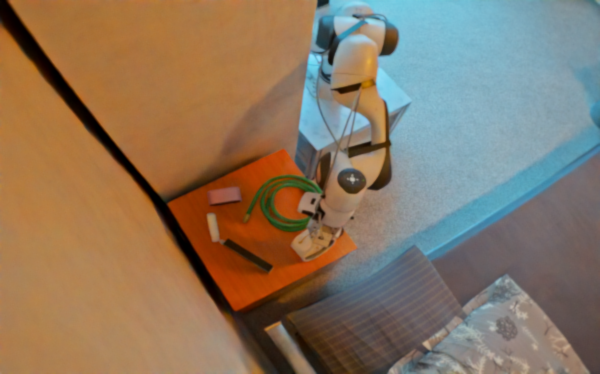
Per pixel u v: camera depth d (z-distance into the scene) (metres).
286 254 1.408
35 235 0.314
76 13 0.636
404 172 2.100
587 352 1.302
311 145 1.729
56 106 0.722
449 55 2.359
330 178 1.097
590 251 1.437
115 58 0.780
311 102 1.779
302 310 1.314
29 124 0.479
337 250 1.415
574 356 1.234
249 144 1.468
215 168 1.511
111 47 0.749
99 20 0.675
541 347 1.223
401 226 2.003
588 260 1.425
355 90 1.075
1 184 0.302
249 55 0.995
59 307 0.276
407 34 2.405
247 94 1.157
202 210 1.456
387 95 1.798
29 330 0.217
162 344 0.469
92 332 0.303
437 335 1.220
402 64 2.327
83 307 0.319
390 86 1.815
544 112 2.243
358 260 1.945
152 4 0.705
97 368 0.269
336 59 1.097
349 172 1.063
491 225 1.470
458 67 2.331
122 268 0.522
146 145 1.133
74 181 0.549
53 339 0.237
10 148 0.367
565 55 2.398
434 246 1.971
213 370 0.639
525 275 1.407
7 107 0.422
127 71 0.832
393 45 1.140
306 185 1.480
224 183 1.492
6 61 0.516
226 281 1.374
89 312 0.325
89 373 0.252
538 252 1.436
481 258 1.428
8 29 0.629
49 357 0.218
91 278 0.384
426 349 1.199
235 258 1.401
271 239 1.425
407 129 2.184
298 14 0.937
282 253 1.409
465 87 2.284
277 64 1.091
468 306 1.348
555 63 2.371
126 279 0.507
